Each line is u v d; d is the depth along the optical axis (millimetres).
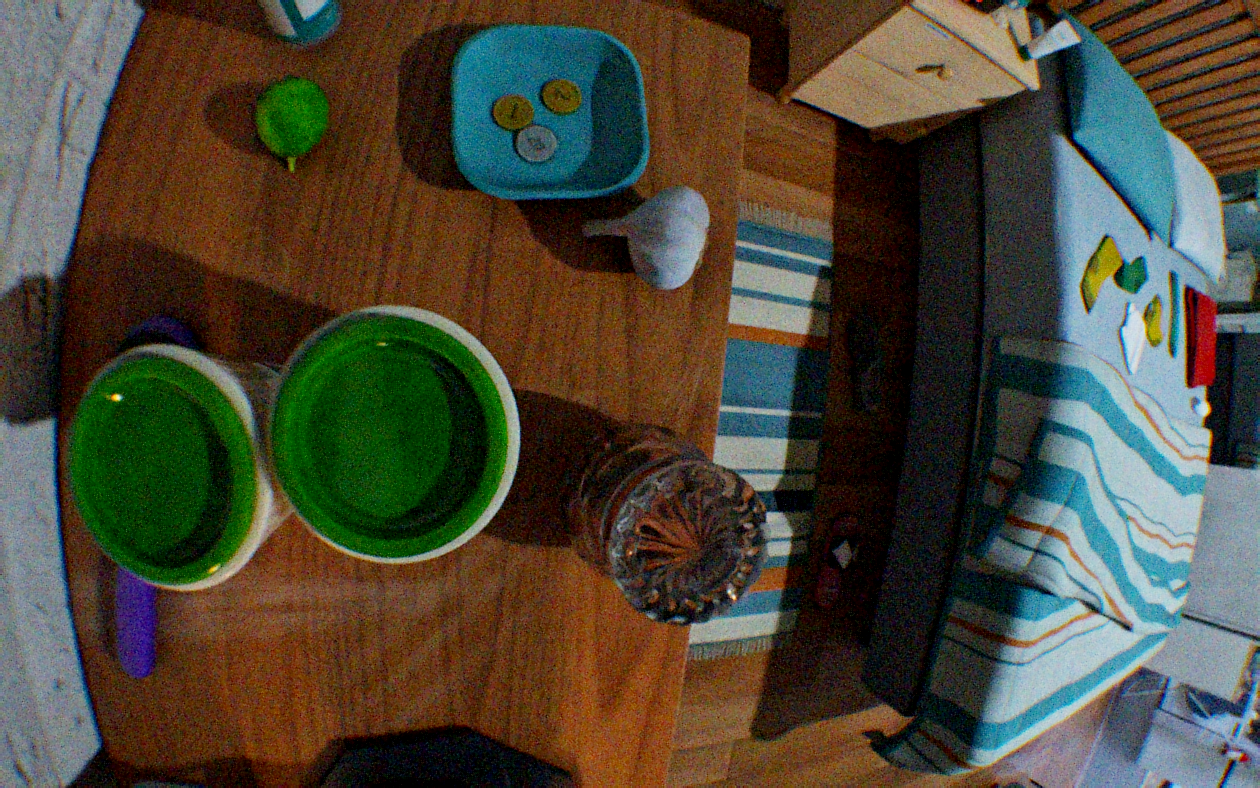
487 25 272
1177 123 1070
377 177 260
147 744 213
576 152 289
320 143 247
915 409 1274
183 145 218
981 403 1065
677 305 320
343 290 258
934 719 1000
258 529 135
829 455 1352
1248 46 640
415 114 264
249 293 240
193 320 229
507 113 273
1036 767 2016
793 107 1278
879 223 1382
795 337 1290
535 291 292
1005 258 1013
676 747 1254
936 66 908
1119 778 2751
